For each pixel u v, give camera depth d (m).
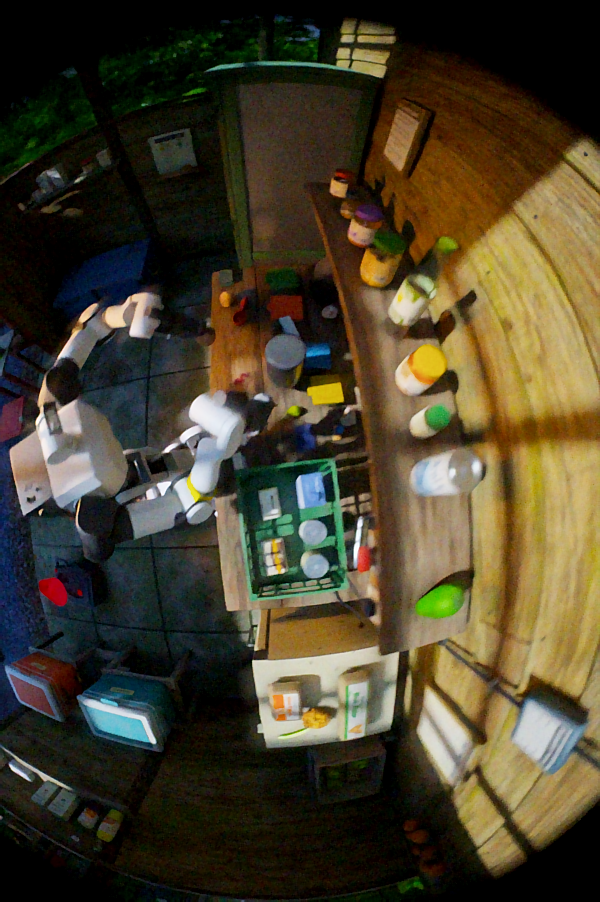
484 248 0.311
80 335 0.664
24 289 1.198
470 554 0.492
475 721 0.373
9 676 0.945
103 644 1.714
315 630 0.938
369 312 0.542
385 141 0.390
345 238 0.568
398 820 0.486
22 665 1.061
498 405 0.411
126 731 0.944
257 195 0.729
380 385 0.524
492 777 0.223
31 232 1.020
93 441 0.607
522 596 0.347
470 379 0.479
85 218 1.243
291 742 0.709
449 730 0.423
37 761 0.583
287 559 0.971
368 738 0.800
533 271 0.231
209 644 1.753
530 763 0.159
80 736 0.990
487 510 0.466
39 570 1.783
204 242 1.919
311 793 0.738
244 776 0.933
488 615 0.433
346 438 1.023
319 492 0.806
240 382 1.041
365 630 0.877
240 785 0.861
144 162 0.938
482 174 0.203
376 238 0.424
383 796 0.669
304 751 1.134
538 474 0.329
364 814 0.579
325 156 0.541
